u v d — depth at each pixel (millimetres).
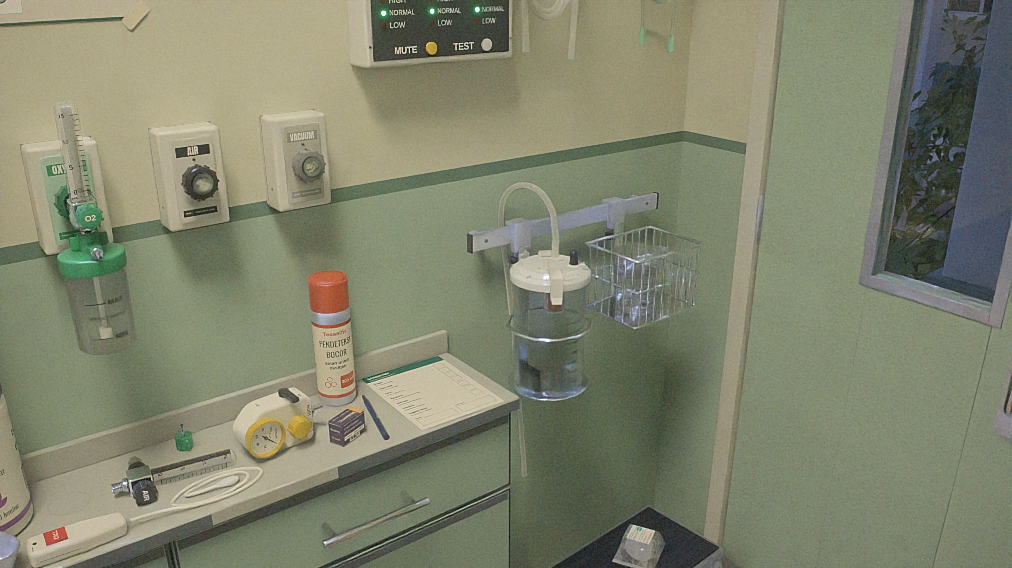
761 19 1475
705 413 1810
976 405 1327
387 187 1292
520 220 1430
